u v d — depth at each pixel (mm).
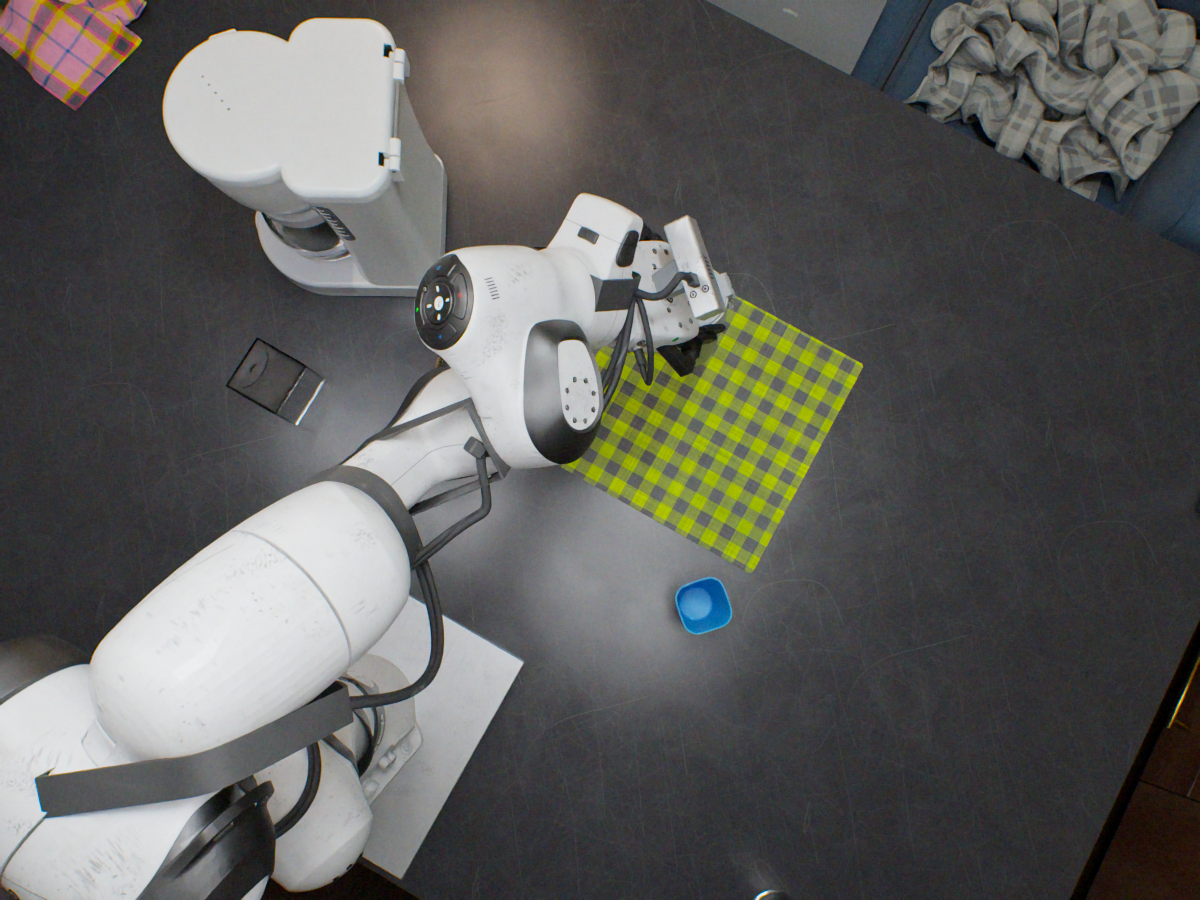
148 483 1186
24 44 1264
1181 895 1564
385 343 1214
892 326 1222
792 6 1733
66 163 1246
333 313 1219
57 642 507
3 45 1265
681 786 1138
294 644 468
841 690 1156
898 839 1131
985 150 1257
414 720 1131
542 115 1260
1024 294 1229
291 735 481
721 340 1216
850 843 1130
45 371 1206
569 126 1258
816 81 1269
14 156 1247
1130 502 1191
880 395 1208
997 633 1167
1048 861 1129
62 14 1247
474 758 1141
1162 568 1179
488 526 1181
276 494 1185
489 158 1251
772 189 1247
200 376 1206
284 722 478
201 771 443
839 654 1162
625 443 1196
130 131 1253
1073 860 1129
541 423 647
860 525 1185
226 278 1225
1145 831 1728
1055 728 1151
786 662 1160
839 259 1234
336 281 1180
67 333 1213
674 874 1124
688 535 1180
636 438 1197
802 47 1722
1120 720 1153
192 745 438
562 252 709
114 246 1230
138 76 1264
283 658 464
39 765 449
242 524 509
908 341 1219
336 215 961
